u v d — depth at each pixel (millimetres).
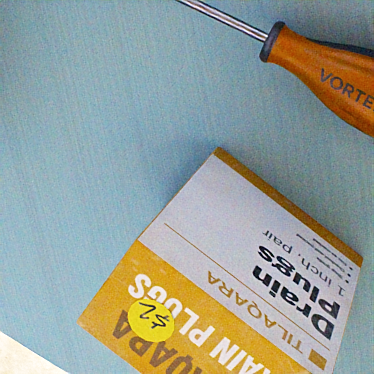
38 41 392
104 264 431
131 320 300
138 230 415
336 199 369
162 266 286
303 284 326
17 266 454
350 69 314
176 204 318
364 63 314
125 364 454
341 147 359
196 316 290
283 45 324
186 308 290
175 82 375
